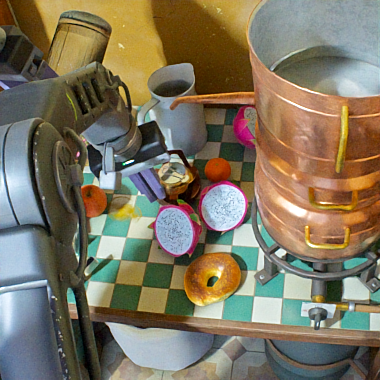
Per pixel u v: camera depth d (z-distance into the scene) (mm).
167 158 841
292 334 968
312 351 1319
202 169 1189
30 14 1143
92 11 1117
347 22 805
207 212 1065
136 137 803
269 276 1022
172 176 1114
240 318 988
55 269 376
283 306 992
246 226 1097
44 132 394
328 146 695
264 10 743
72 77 567
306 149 717
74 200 413
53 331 385
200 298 996
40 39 1197
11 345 376
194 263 1031
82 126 539
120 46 1185
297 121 684
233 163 1190
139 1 1082
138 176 879
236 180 1164
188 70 1138
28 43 738
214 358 1666
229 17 1083
